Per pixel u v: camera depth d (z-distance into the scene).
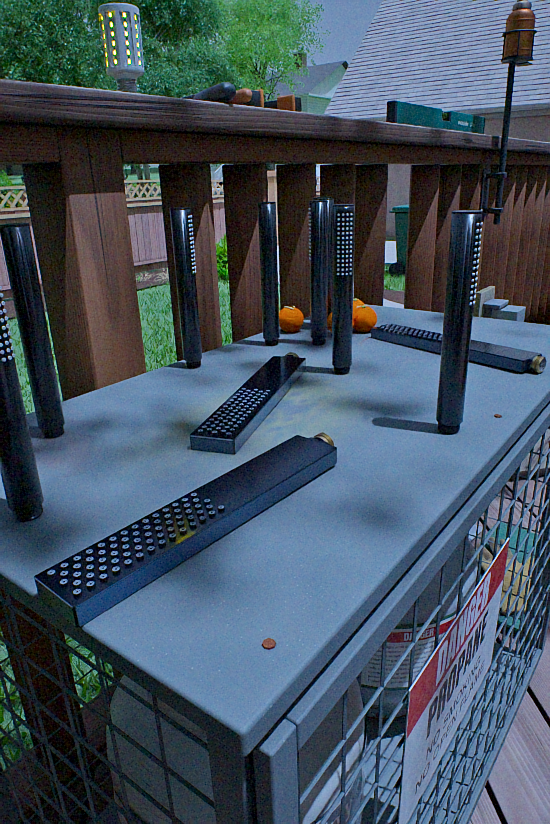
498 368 0.733
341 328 0.702
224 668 0.295
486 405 0.618
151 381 0.724
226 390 0.685
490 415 0.592
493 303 1.835
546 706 1.060
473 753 0.929
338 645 0.324
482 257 2.010
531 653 1.041
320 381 0.706
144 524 0.391
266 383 0.653
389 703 0.922
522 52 1.572
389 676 0.415
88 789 0.475
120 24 0.730
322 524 0.415
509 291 2.276
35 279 0.516
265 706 0.273
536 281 2.601
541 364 0.704
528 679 1.030
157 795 0.580
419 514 0.424
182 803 0.570
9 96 0.582
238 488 0.433
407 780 0.497
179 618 0.330
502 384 0.678
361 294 1.398
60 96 0.625
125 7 0.724
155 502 0.450
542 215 2.495
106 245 0.740
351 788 0.634
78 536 0.409
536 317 2.661
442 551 0.433
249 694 0.279
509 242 2.208
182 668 0.296
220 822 0.323
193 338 0.751
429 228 1.562
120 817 0.645
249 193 0.974
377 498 0.447
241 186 0.971
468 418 0.587
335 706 0.646
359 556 0.379
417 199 1.536
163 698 0.294
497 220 1.773
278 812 0.297
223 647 0.308
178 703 0.286
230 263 1.022
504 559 0.632
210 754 0.304
